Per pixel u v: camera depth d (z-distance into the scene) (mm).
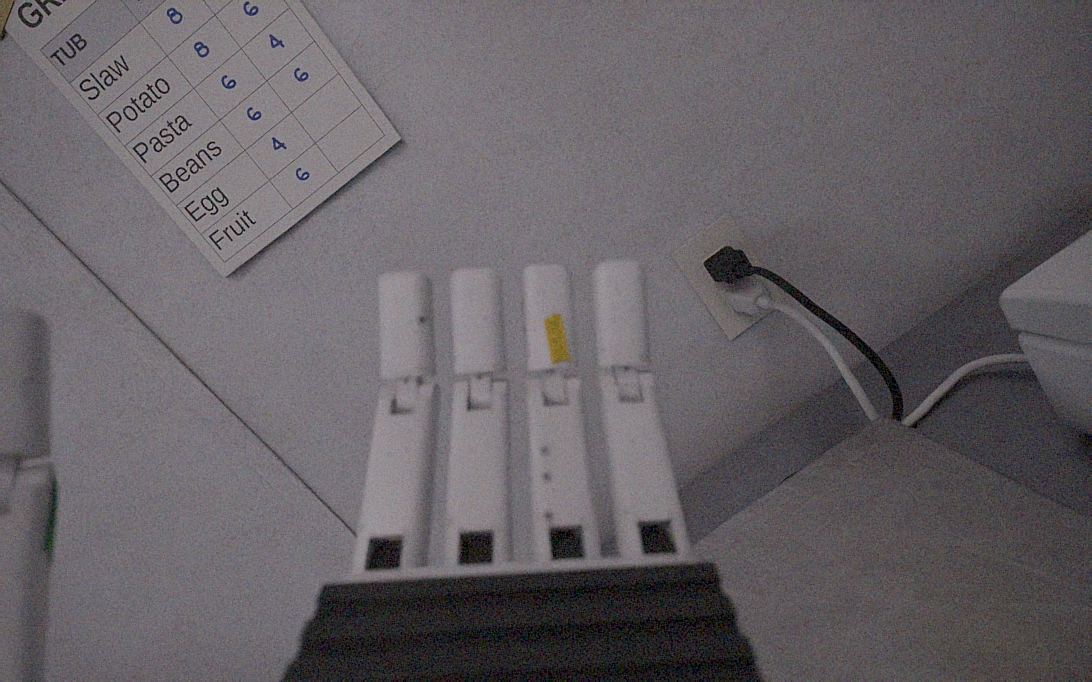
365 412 503
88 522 514
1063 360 277
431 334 133
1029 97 469
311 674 73
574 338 131
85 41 413
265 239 454
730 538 339
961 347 427
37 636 77
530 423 123
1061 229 465
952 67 459
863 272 499
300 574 542
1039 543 224
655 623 79
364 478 520
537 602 84
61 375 477
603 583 85
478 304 130
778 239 486
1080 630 193
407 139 447
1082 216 461
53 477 95
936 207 488
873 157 474
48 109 425
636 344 129
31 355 94
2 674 71
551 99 446
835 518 300
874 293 505
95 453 497
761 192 475
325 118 435
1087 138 481
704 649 74
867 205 484
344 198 455
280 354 485
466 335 129
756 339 509
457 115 444
